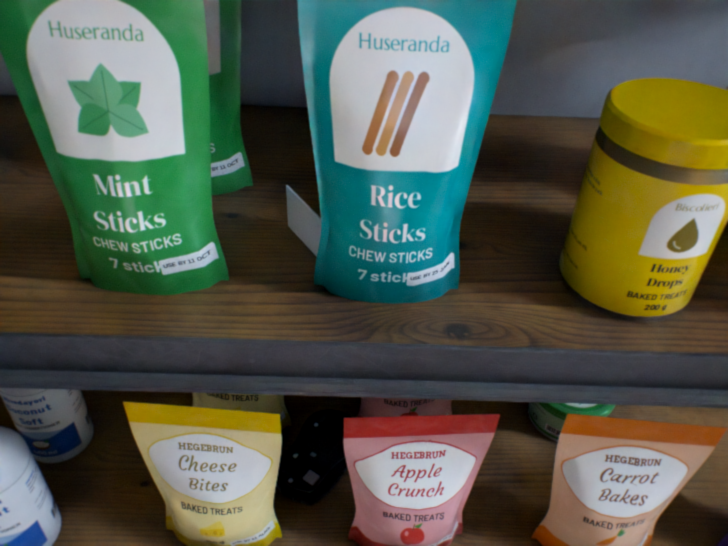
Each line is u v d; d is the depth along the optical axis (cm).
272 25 58.4
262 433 52.3
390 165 34.5
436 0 30.9
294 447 66.0
